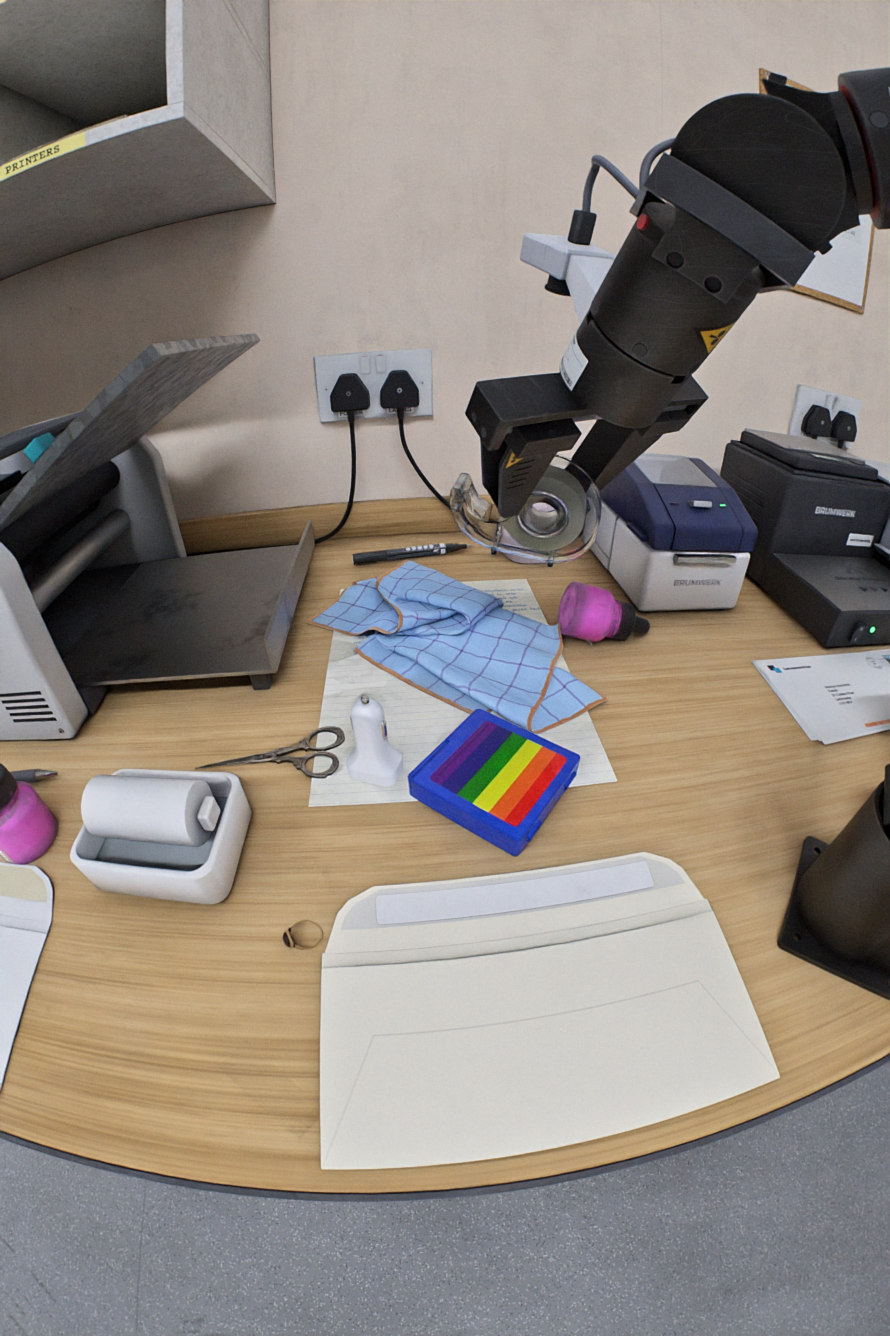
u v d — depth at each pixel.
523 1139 0.164
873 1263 0.347
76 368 0.503
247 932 0.250
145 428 0.446
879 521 0.502
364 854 0.293
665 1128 0.162
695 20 0.269
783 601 0.510
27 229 0.284
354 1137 0.166
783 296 0.507
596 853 0.289
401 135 0.388
